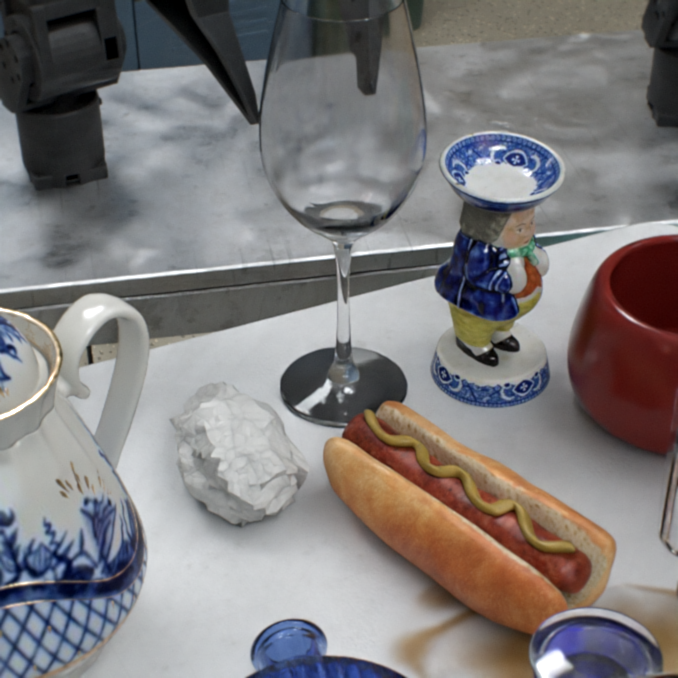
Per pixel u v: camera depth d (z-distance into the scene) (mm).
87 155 1043
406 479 666
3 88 1011
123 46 1007
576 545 636
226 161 1079
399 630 649
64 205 1029
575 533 636
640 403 718
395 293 866
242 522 702
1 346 549
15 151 1094
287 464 692
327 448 693
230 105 1153
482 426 765
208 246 983
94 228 1003
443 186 1047
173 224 1007
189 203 1030
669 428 718
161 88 1178
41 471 562
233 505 690
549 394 787
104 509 591
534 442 754
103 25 978
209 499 696
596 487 725
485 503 643
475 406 779
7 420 538
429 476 668
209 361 813
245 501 683
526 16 3008
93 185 1051
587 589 636
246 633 648
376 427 687
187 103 1156
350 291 994
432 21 2989
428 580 674
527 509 652
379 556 687
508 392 773
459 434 760
